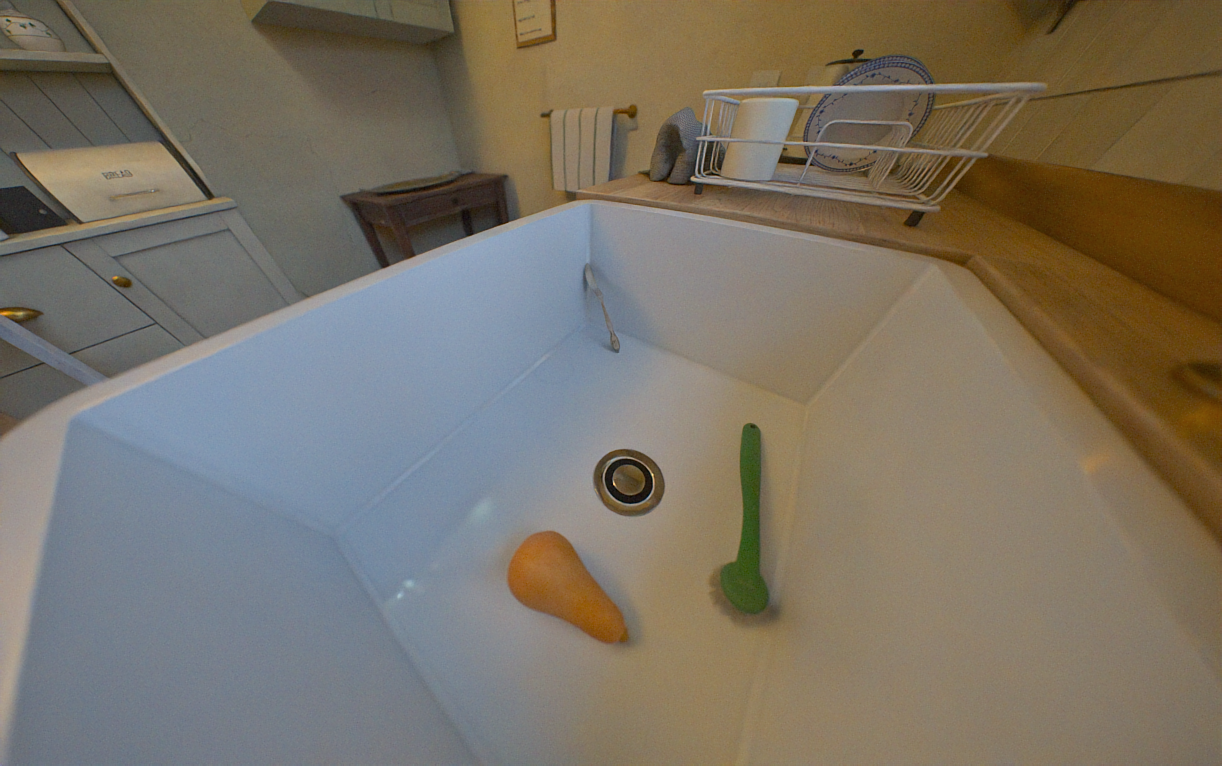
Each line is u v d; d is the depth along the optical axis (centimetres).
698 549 28.2
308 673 13.5
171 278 82.4
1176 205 19.4
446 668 22.0
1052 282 19.7
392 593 25.8
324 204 136.7
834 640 16.7
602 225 44.4
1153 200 20.9
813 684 16.4
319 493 26.7
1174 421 9.9
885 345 27.6
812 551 23.4
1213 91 21.8
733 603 22.3
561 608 21.7
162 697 8.3
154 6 79.6
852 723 13.0
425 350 30.8
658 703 20.2
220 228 86.4
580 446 37.8
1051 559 9.3
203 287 88.9
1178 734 5.8
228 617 12.4
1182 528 8.0
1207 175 20.2
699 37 86.0
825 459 29.0
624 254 45.2
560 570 22.1
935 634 11.7
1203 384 10.8
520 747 18.8
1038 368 13.9
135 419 15.3
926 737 10.2
